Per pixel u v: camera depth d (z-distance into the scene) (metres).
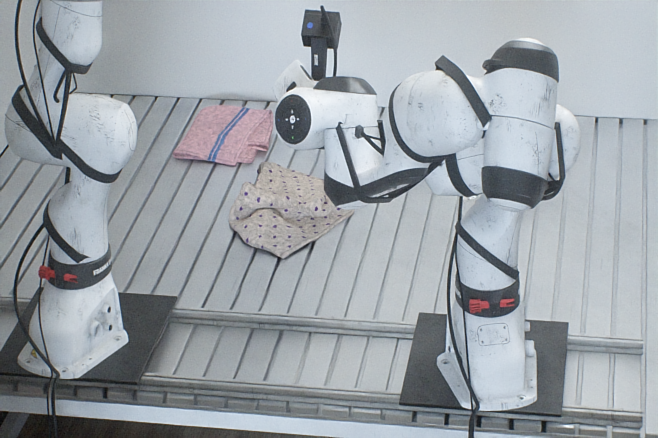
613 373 3.218
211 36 4.268
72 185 3.165
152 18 4.280
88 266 3.212
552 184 2.794
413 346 3.237
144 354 3.241
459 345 3.114
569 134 2.769
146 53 4.313
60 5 3.100
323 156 4.019
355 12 4.183
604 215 3.726
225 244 3.666
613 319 3.384
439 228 3.699
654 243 3.613
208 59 4.289
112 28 4.308
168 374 3.192
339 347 3.301
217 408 3.162
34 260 3.632
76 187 3.157
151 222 3.763
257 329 3.365
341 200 2.982
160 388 3.183
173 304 3.398
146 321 3.344
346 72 4.237
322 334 3.342
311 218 3.746
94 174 3.141
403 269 3.551
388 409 3.114
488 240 3.051
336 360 3.260
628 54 4.098
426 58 4.189
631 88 4.124
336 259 3.624
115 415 3.217
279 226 3.676
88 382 3.206
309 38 3.117
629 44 4.090
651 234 3.647
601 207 3.759
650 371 3.195
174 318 3.393
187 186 3.907
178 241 3.708
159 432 4.519
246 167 3.982
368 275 3.534
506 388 3.058
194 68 4.304
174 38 4.287
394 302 3.438
